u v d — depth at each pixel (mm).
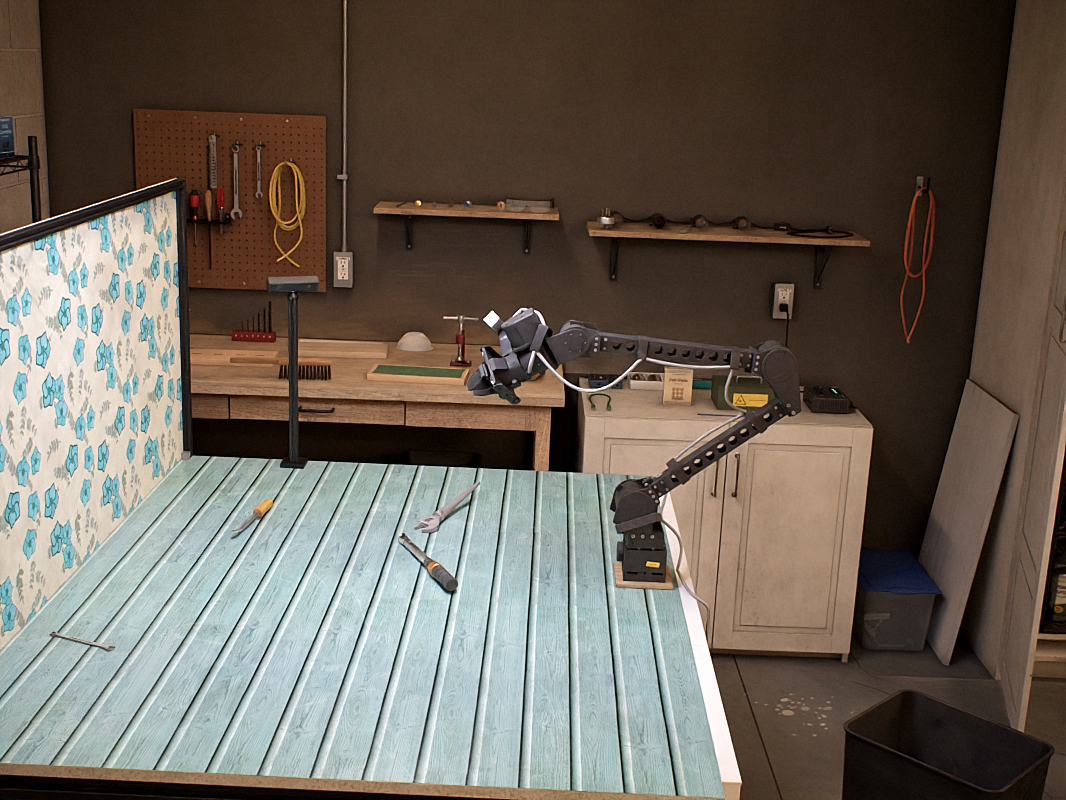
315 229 4451
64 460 2504
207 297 4538
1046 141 3971
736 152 4401
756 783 3567
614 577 2668
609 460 4131
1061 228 3827
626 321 4547
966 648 4451
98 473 2699
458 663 2267
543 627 2422
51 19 4311
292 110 4378
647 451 4118
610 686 2205
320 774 1905
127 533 2804
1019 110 4200
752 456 4124
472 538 2852
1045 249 3948
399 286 4523
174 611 2430
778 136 4386
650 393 4405
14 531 2281
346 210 4439
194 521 2889
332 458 4679
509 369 2535
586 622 2451
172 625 2371
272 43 4324
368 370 4146
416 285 4522
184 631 2349
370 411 4003
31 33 4239
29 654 2239
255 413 4007
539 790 1889
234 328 4564
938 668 4294
